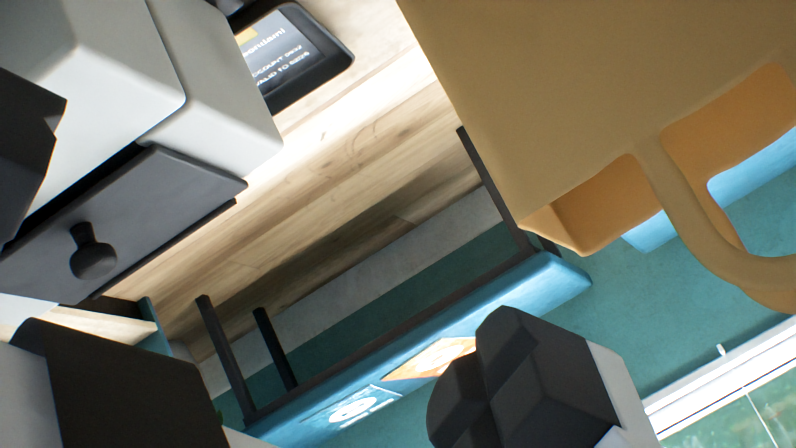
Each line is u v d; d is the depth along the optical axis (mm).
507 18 577
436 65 590
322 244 3165
